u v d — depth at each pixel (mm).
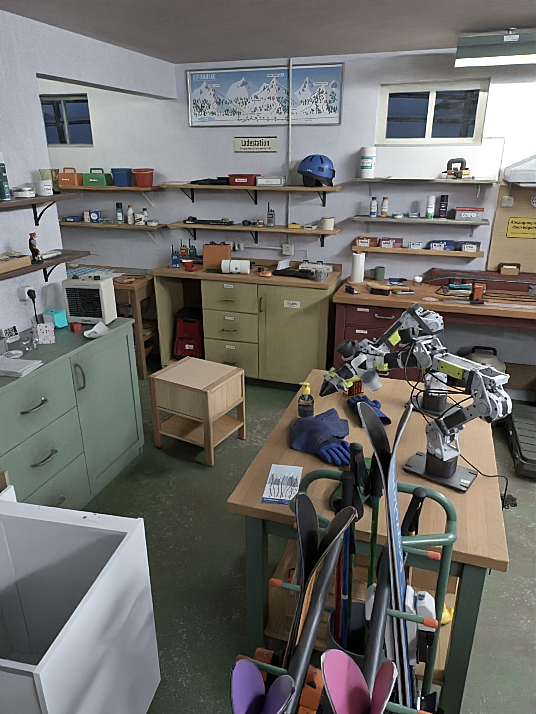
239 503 1586
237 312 3932
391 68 3441
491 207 3545
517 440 3109
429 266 3807
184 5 2313
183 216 4276
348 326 3572
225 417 3402
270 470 1747
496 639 2022
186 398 3042
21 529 1658
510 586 2265
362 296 3453
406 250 3680
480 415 1507
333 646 1315
